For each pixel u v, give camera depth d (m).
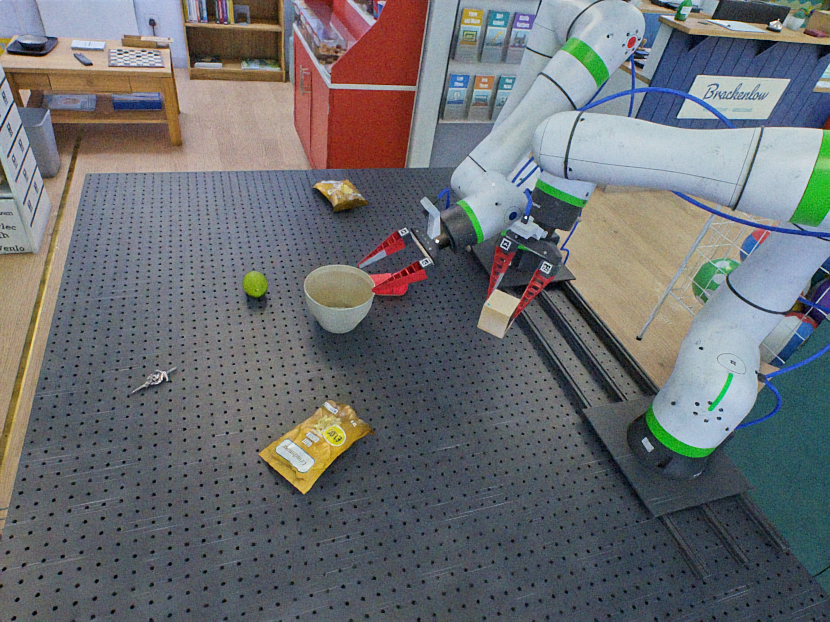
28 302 2.132
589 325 1.382
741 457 1.782
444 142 2.787
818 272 2.028
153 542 0.827
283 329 1.216
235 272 1.345
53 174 2.820
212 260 1.370
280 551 0.844
